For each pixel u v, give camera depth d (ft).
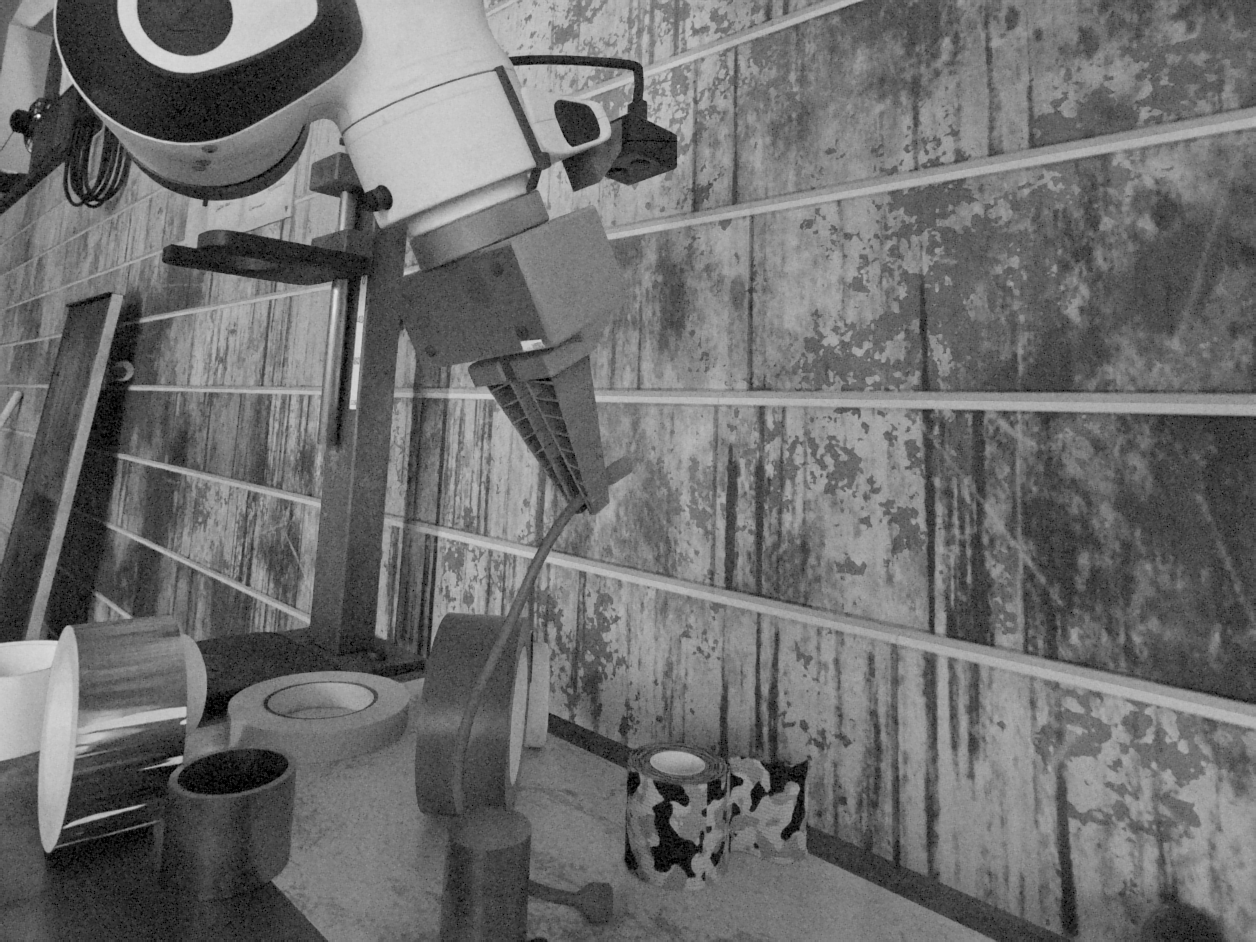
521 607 1.244
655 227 2.196
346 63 1.067
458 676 1.467
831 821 1.615
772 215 1.929
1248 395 1.243
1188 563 1.266
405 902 1.251
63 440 5.308
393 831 1.461
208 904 1.227
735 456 1.907
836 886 1.348
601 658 2.114
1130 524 1.328
